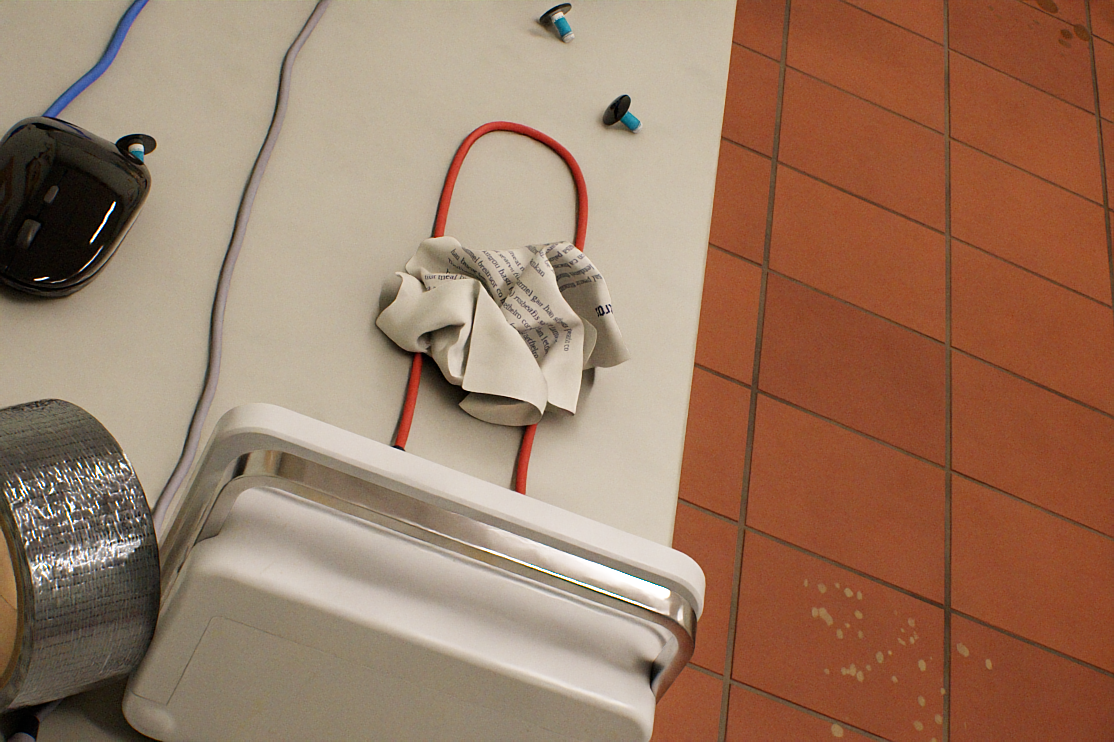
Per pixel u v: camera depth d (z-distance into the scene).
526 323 1.159
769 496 2.581
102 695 0.959
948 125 3.230
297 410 1.109
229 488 0.876
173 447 1.065
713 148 1.375
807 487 2.614
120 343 1.096
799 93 3.143
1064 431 2.856
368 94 1.291
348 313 1.167
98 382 1.075
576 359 1.166
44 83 1.200
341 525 0.910
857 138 3.121
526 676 0.901
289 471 0.873
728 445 2.613
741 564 2.494
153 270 1.137
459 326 1.148
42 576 0.872
